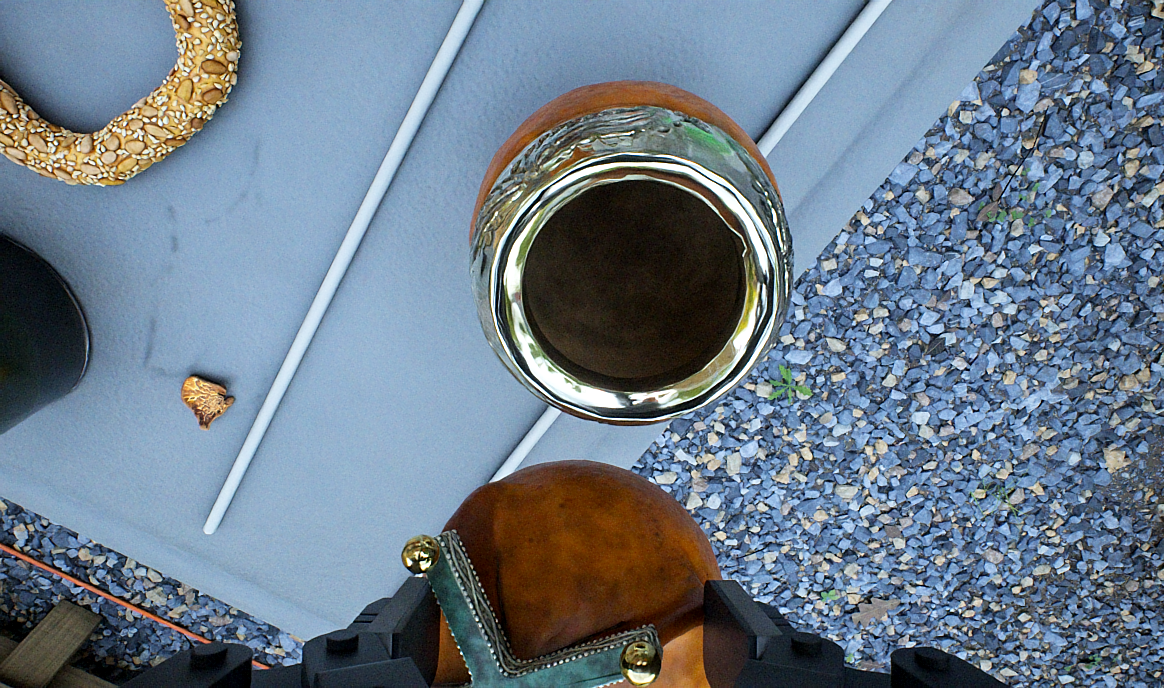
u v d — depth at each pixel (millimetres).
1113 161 976
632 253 228
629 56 232
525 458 301
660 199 220
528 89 237
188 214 256
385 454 301
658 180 139
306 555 325
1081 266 1038
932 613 1345
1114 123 956
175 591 1333
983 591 1318
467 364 282
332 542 322
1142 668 1412
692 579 160
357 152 246
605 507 167
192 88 221
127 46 231
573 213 221
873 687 103
